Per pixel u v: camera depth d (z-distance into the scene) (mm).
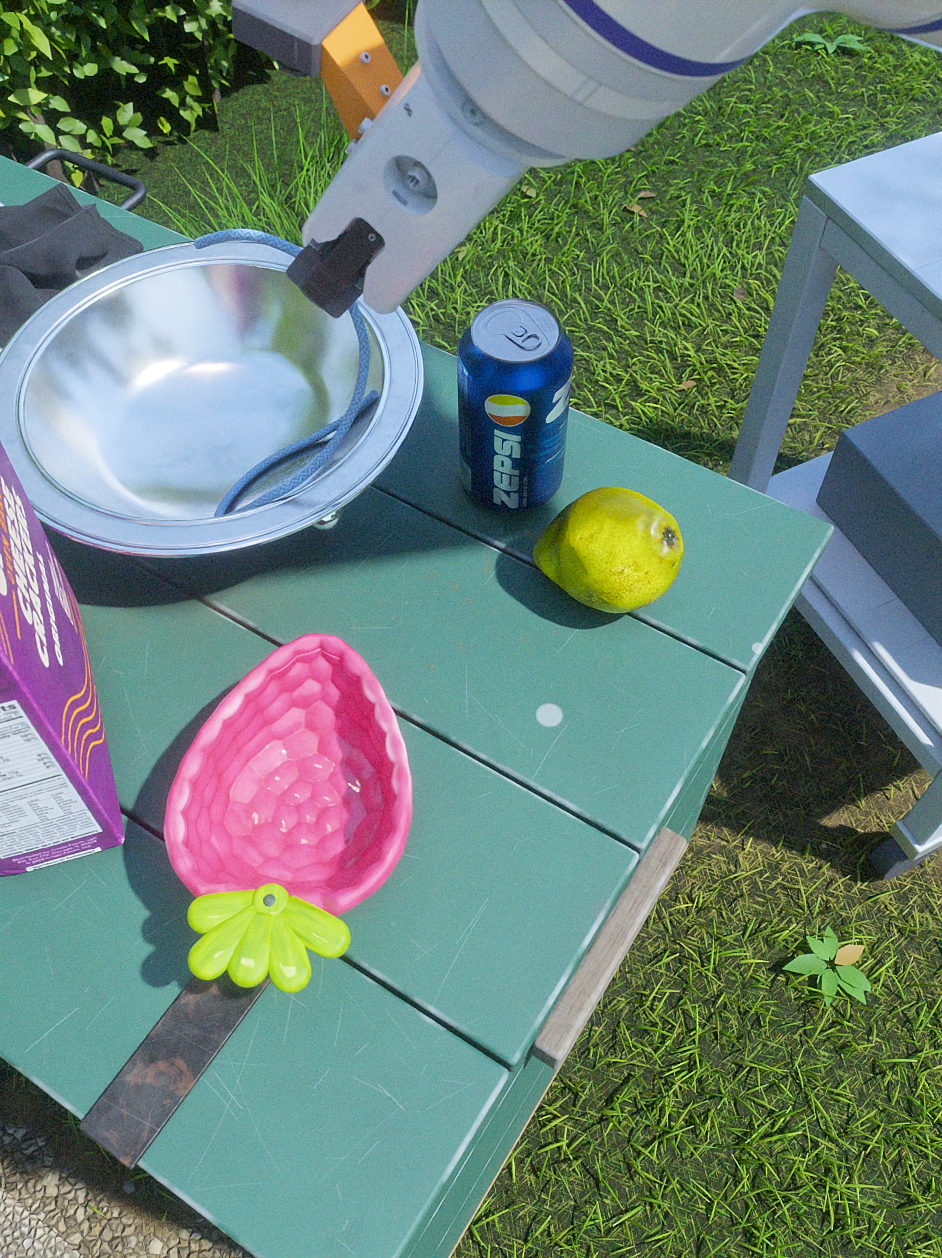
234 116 1880
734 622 639
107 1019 522
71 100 1681
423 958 537
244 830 556
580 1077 1040
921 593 1027
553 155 381
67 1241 969
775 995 1079
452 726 605
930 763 999
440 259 412
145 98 1893
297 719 580
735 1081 1035
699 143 1823
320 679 576
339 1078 507
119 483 673
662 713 608
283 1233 473
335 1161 488
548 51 319
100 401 697
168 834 509
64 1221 978
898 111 1846
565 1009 652
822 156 1801
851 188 836
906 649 1032
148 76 1853
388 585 656
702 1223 972
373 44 416
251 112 1886
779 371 978
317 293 447
